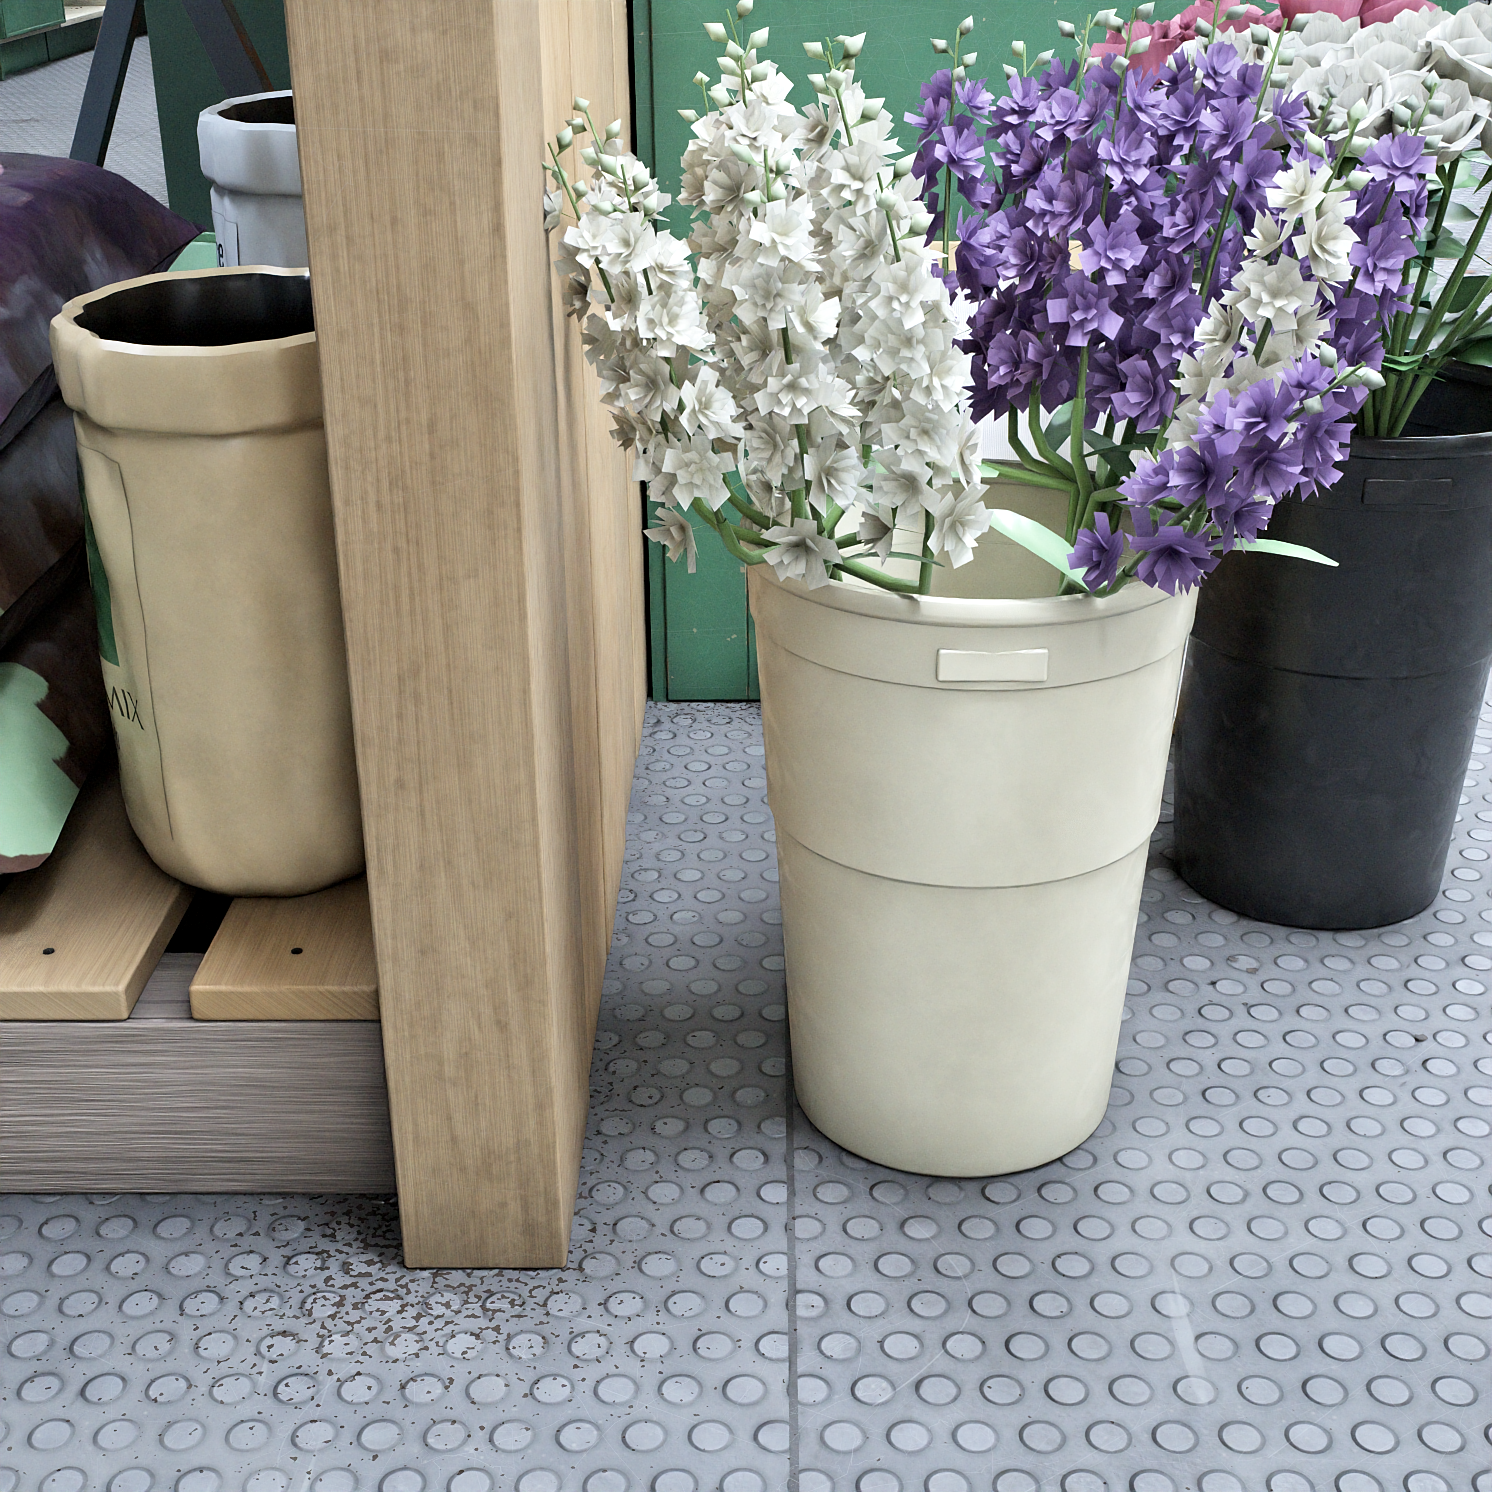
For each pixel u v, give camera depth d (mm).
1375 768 1228
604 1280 979
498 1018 928
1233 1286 972
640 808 1454
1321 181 785
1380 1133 1086
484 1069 939
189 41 2403
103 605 1028
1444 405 1307
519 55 814
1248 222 926
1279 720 1229
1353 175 782
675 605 1594
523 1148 957
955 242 1457
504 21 769
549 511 920
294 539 981
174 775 1032
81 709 1138
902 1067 1023
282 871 1048
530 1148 957
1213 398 832
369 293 791
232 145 1204
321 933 1039
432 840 890
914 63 1429
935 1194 1040
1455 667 1206
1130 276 970
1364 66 1024
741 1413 896
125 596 1003
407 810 884
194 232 1384
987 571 1113
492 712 865
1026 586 1109
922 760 935
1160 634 936
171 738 1022
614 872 1301
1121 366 954
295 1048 1005
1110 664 921
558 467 958
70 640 1163
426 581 840
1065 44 1423
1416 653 1191
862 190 817
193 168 2464
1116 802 967
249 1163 1034
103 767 1226
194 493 961
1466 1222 1016
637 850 1394
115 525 988
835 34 1421
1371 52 1030
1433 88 858
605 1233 1012
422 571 839
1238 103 917
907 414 802
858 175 818
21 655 1115
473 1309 961
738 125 844
